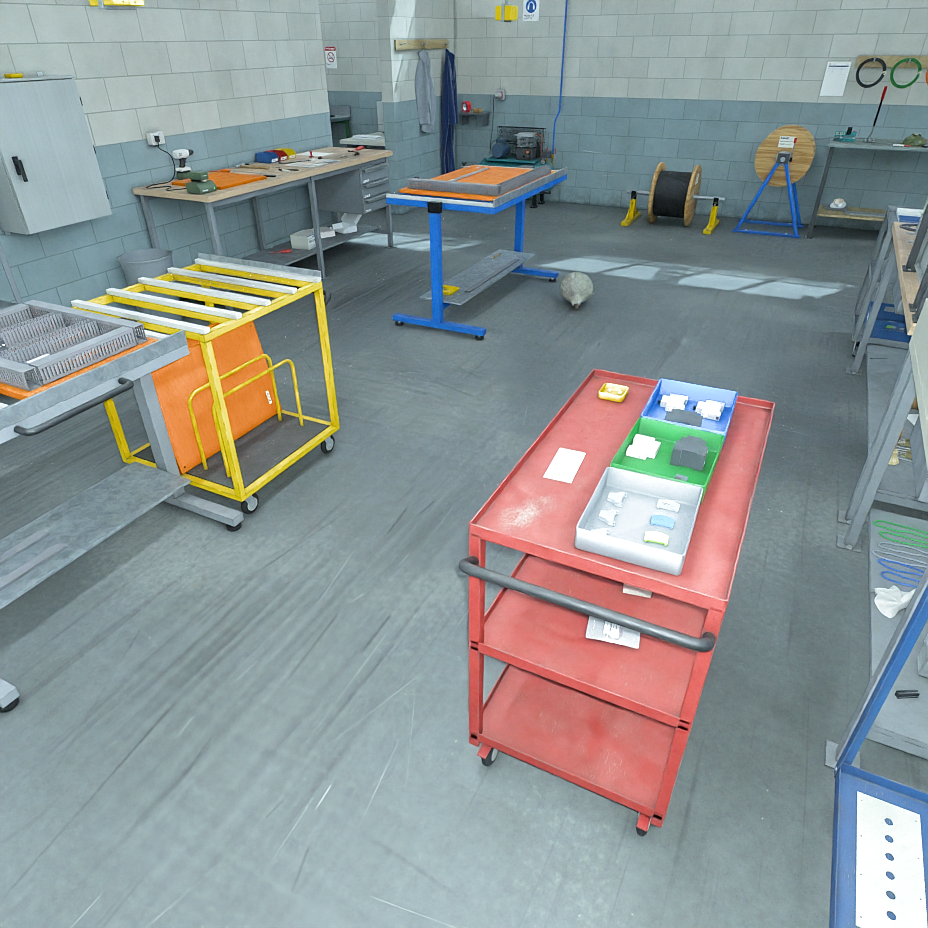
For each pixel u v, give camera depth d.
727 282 5.729
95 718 2.094
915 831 1.642
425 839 1.767
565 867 1.703
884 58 6.458
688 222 7.373
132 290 2.937
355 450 3.448
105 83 4.483
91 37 4.327
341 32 8.803
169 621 2.443
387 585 2.593
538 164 8.104
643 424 1.775
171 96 4.948
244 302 2.751
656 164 7.860
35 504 3.074
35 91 3.852
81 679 2.224
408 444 3.493
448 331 4.835
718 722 2.058
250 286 2.919
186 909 1.629
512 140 8.384
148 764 1.959
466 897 1.646
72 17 4.193
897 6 6.249
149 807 1.848
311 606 2.501
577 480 1.618
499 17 4.369
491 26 7.938
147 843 1.765
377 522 2.932
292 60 5.926
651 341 4.636
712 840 1.756
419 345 4.620
